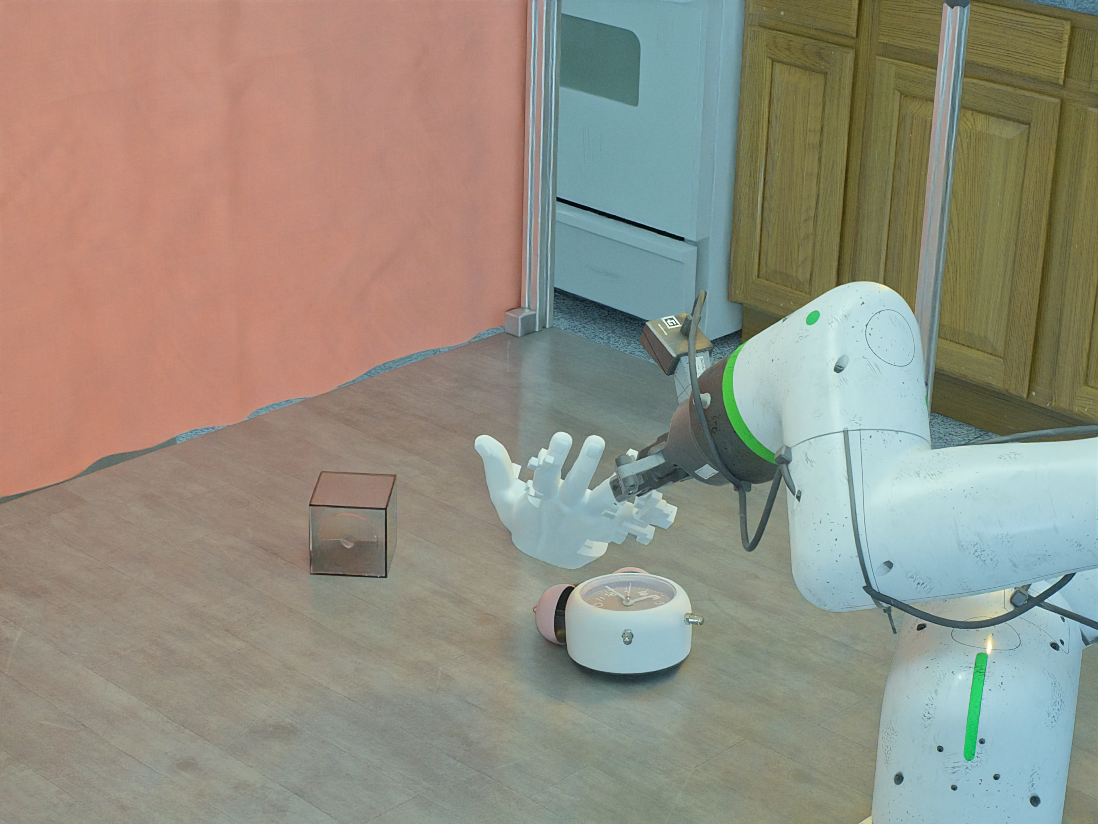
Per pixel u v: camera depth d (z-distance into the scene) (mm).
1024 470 1543
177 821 1845
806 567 1590
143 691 2032
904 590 1576
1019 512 1534
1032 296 4266
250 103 2483
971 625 1569
